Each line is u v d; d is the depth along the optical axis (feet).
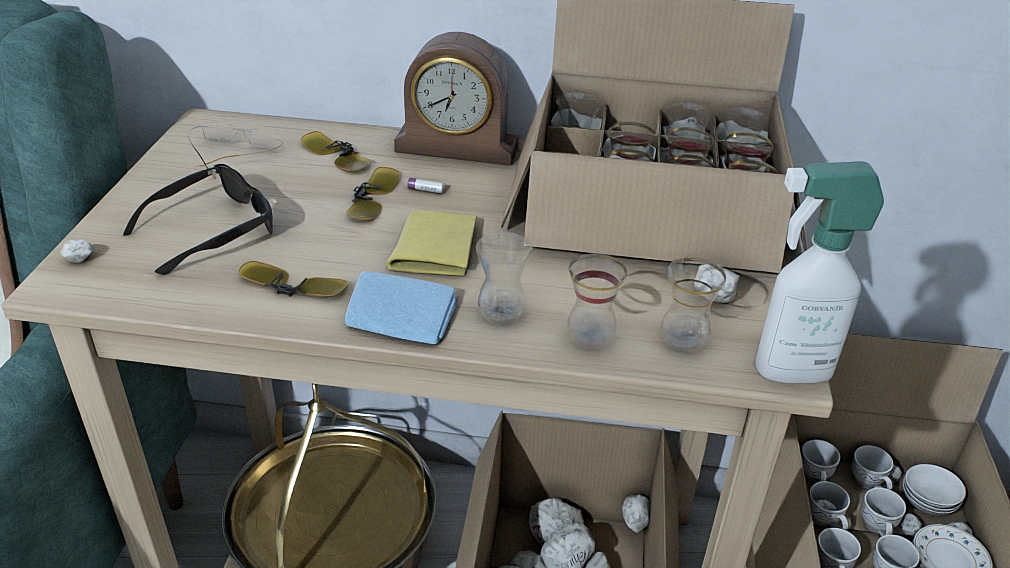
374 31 4.277
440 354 3.142
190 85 4.596
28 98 3.612
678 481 5.372
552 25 4.133
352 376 3.409
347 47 4.346
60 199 3.808
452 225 3.679
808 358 3.006
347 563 4.746
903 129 4.181
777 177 3.382
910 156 4.254
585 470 5.347
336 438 5.400
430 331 3.176
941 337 4.833
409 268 3.511
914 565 4.371
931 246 4.519
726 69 3.951
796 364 3.021
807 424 4.997
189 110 4.561
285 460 5.299
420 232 3.617
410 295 3.299
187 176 3.784
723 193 3.424
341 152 4.259
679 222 3.477
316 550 4.806
